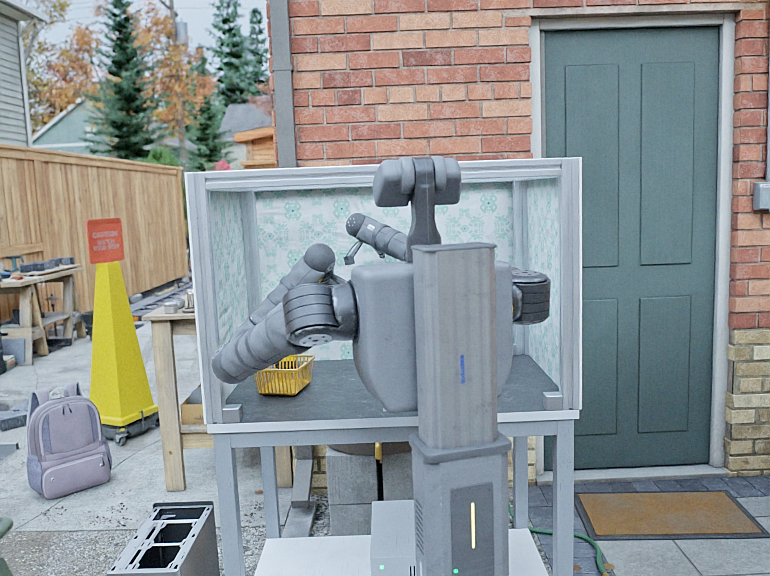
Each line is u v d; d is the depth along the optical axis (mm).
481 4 2789
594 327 3055
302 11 2793
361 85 2832
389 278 1186
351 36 2806
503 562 1181
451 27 2807
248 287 2116
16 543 2691
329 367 2091
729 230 2970
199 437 3155
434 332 1114
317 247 1519
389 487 2511
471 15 2794
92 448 3210
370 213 2127
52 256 7456
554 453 1645
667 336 3060
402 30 2808
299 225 2131
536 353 2042
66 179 7849
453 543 1145
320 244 1529
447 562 1149
